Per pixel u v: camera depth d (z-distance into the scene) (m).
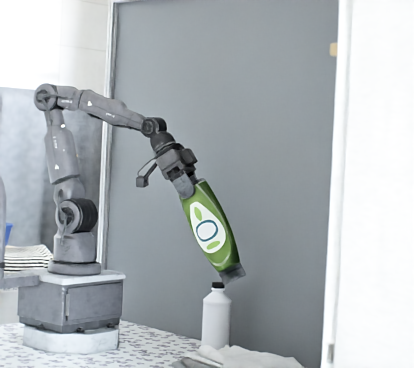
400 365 1.289
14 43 3.804
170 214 2.526
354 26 1.354
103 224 2.706
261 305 2.284
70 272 2.247
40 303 2.237
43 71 3.910
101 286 2.279
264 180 2.284
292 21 2.228
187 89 2.486
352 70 1.356
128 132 2.658
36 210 3.773
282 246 2.239
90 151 3.949
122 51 2.684
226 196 2.376
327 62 2.151
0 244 2.152
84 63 4.055
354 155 1.351
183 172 2.163
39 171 3.775
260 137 2.296
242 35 2.345
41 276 2.233
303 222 2.194
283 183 2.240
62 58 3.973
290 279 2.220
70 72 4.006
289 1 2.236
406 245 1.286
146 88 2.606
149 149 2.592
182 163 2.166
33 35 3.866
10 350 2.204
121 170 2.678
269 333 2.264
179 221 2.500
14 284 2.179
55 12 3.936
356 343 1.343
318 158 2.165
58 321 2.197
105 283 2.295
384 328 1.309
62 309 2.191
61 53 3.968
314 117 2.176
